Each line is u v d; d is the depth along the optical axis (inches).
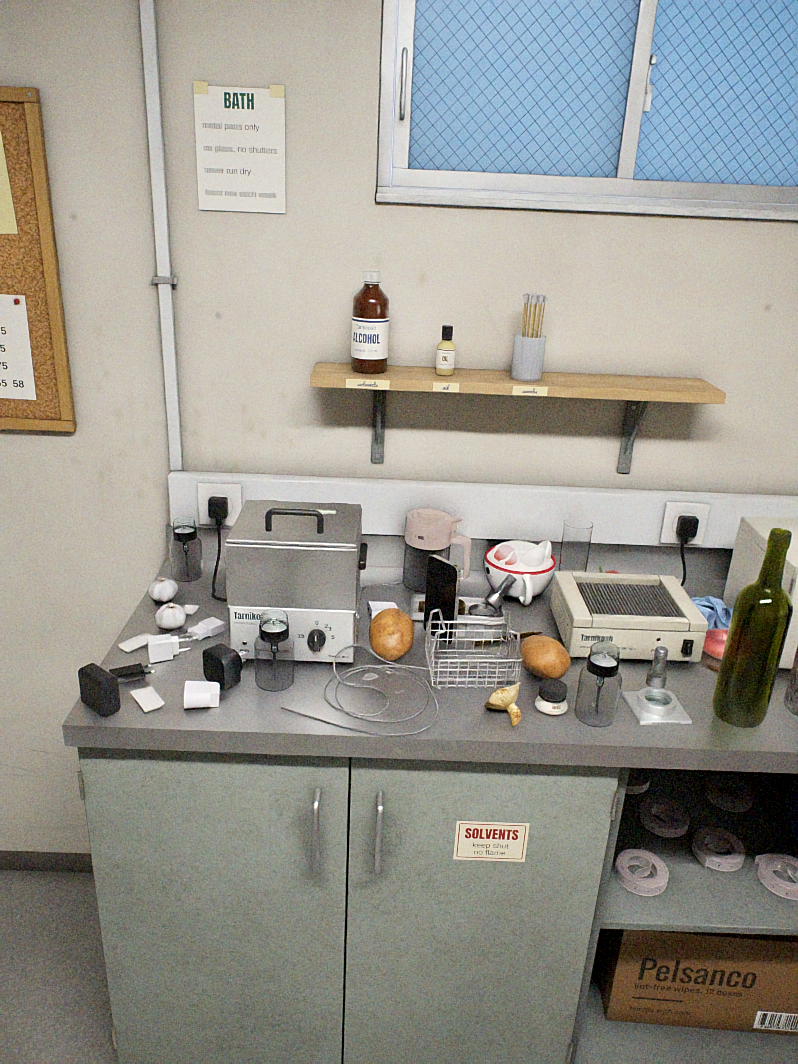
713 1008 60.94
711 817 63.14
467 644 54.81
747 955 58.74
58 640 69.01
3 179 54.84
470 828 48.55
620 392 55.48
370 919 51.41
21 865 78.48
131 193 55.60
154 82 52.38
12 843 77.50
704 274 57.40
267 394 60.85
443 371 56.75
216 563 62.87
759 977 59.48
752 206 58.79
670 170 59.64
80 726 44.90
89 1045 63.01
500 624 57.34
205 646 53.18
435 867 49.74
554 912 51.09
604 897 51.58
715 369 59.95
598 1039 60.66
